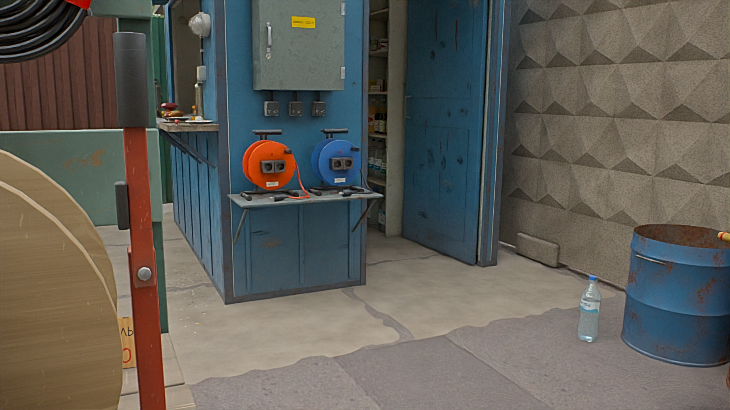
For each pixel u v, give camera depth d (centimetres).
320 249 316.7
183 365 230.4
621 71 311.7
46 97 478.8
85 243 40.0
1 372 29.9
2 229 28.7
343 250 323.1
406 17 420.7
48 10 55.5
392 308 296.4
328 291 321.1
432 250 409.5
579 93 340.6
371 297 312.3
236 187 289.9
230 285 297.3
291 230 307.2
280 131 277.1
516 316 287.0
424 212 413.2
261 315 284.7
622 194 315.6
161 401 45.4
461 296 315.3
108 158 68.3
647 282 240.1
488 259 370.7
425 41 394.5
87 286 31.0
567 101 349.0
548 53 361.3
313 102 297.5
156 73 512.1
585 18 332.2
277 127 293.7
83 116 492.4
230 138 284.2
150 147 70.2
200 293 314.7
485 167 358.3
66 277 30.5
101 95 495.9
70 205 39.1
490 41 344.5
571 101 346.8
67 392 31.5
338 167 284.9
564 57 347.4
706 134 269.8
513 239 407.4
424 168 408.6
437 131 391.2
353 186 304.3
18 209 28.9
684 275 228.0
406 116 417.0
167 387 62.7
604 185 328.7
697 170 274.9
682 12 275.4
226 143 283.3
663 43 287.1
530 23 375.2
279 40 270.8
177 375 65.0
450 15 368.1
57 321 30.7
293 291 314.1
